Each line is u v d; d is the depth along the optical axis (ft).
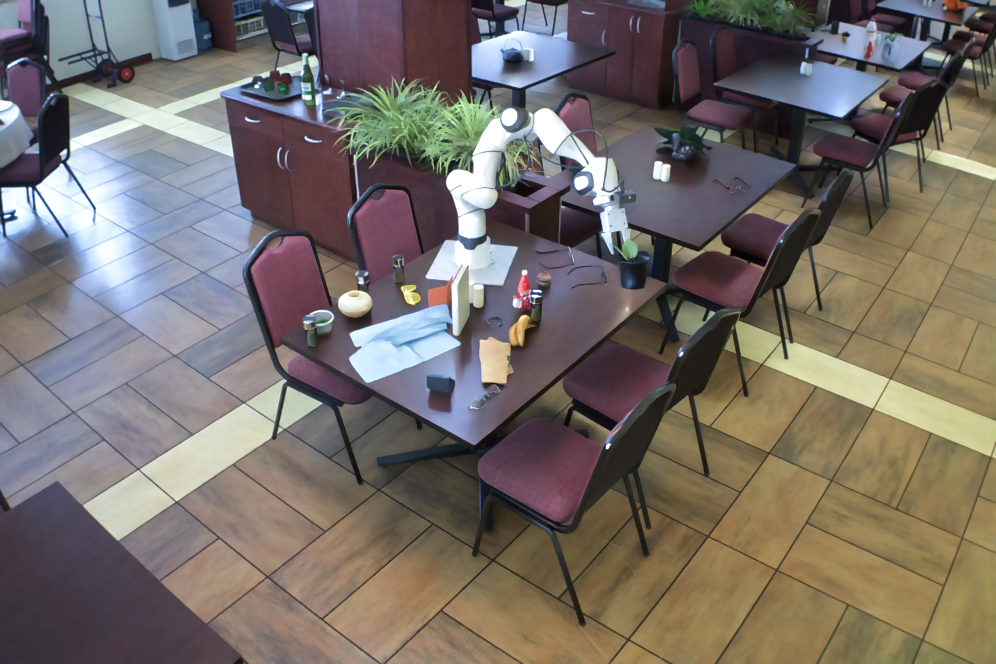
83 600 6.644
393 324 10.261
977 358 13.989
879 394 13.141
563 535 10.675
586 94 25.322
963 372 13.641
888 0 28.430
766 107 20.595
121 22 27.523
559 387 13.264
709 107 19.944
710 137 22.511
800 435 12.314
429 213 13.769
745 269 13.344
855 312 15.207
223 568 10.051
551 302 10.759
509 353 9.734
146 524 10.599
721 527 10.782
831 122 23.956
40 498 7.624
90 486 11.133
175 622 6.529
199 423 12.361
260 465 11.643
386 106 14.009
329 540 10.520
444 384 9.060
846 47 22.142
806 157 21.539
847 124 23.878
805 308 15.298
